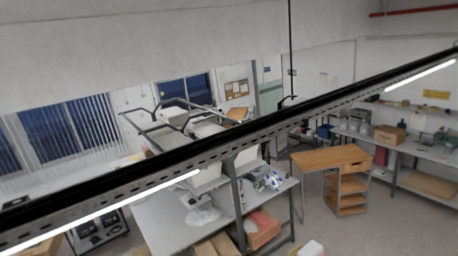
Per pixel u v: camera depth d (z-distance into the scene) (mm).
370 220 3778
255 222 3175
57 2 1224
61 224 733
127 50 2204
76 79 2052
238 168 2754
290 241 3605
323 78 5436
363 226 3690
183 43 2461
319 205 4212
